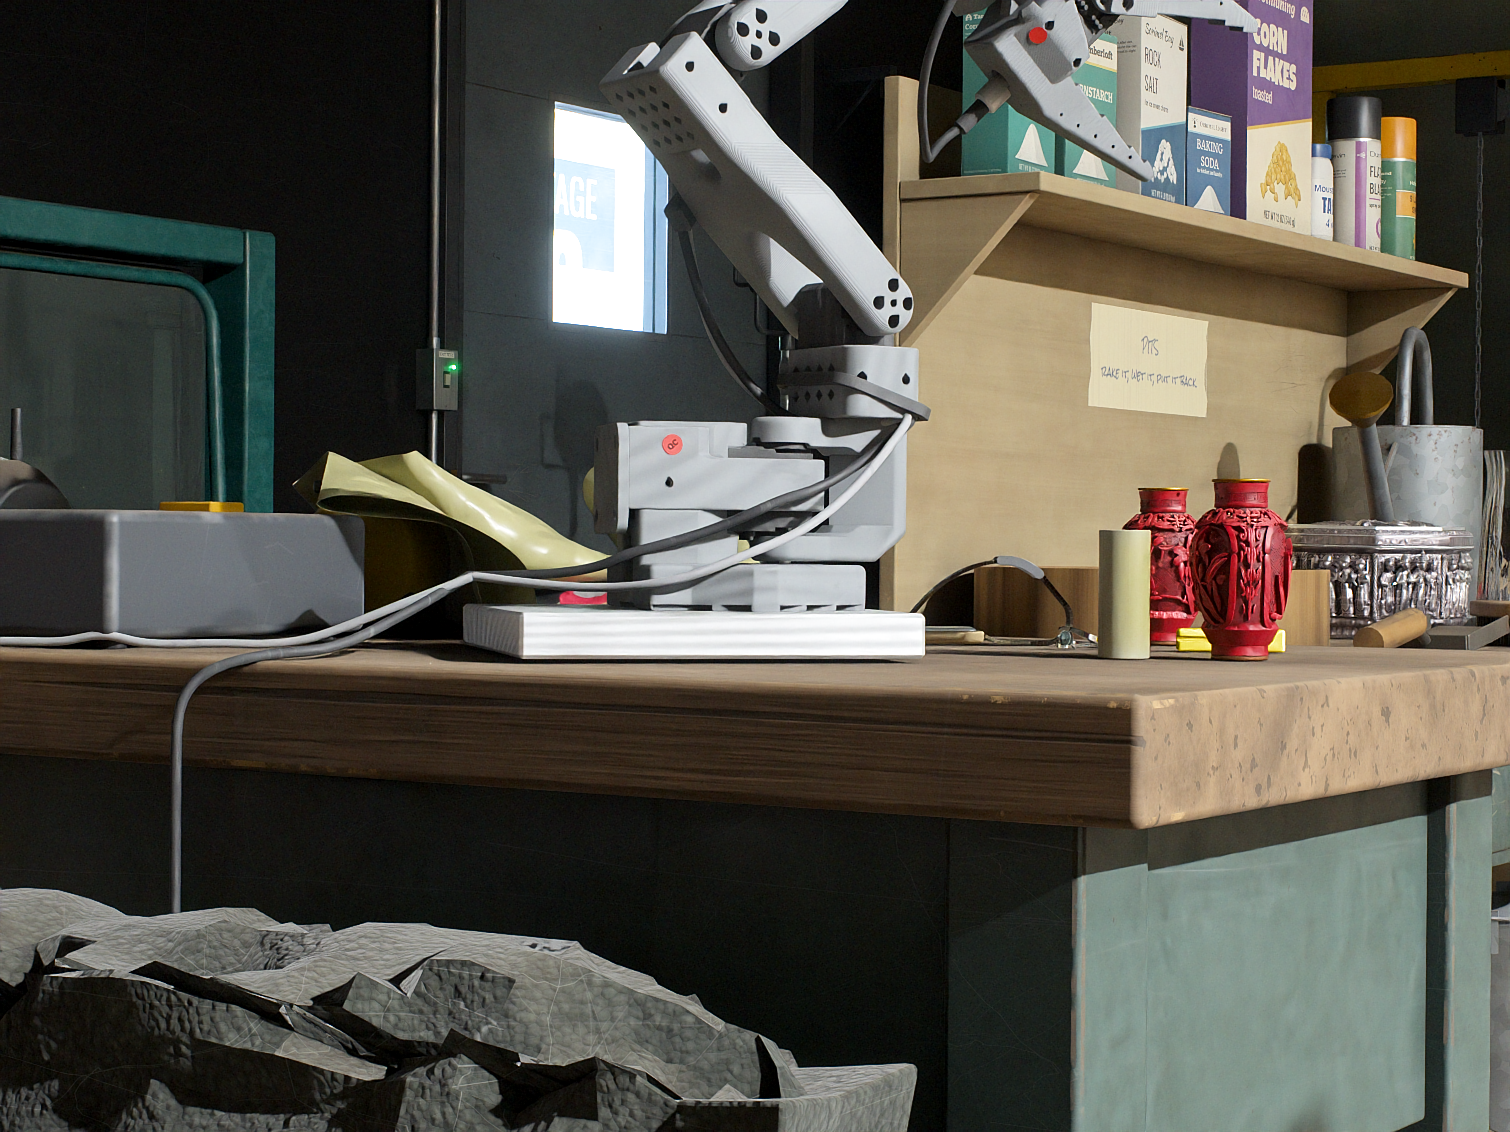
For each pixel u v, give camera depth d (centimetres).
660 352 624.3
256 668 104.1
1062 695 86.4
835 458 114.2
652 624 104.1
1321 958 109.1
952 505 282.9
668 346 626.8
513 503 582.3
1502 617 270.1
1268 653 120.6
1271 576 110.8
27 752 110.8
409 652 113.3
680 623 104.4
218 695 105.1
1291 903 106.7
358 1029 82.1
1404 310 362.2
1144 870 94.1
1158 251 319.1
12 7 459.9
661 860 100.4
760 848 98.1
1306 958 107.9
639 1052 79.4
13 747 111.1
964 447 284.8
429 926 90.1
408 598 110.1
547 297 590.9
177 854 103.1
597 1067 77.0
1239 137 313.4
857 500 114.0
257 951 89.0
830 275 110.8
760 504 109.4
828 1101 76.8
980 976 92.3
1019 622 268.3
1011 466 292.9
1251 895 103.7
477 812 104.9
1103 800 85.4
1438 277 351.0
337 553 124.1
